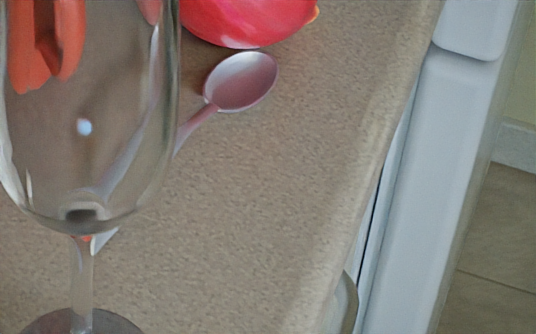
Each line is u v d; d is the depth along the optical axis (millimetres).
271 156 665
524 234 1864
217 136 670
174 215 638
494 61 1037
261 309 610
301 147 670
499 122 1668
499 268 1825
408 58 719
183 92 685
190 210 640
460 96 1040
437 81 1038
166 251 625
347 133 678
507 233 1862
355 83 699
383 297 1211
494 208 1888
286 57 706
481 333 1758
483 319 1772
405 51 719
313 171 661
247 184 653
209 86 682
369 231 1199
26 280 608
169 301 608
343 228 647
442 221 1131
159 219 636
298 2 672
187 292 612
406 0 741
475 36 1000
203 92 677
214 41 681
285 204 647
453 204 1117
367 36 721
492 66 1034
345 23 726
